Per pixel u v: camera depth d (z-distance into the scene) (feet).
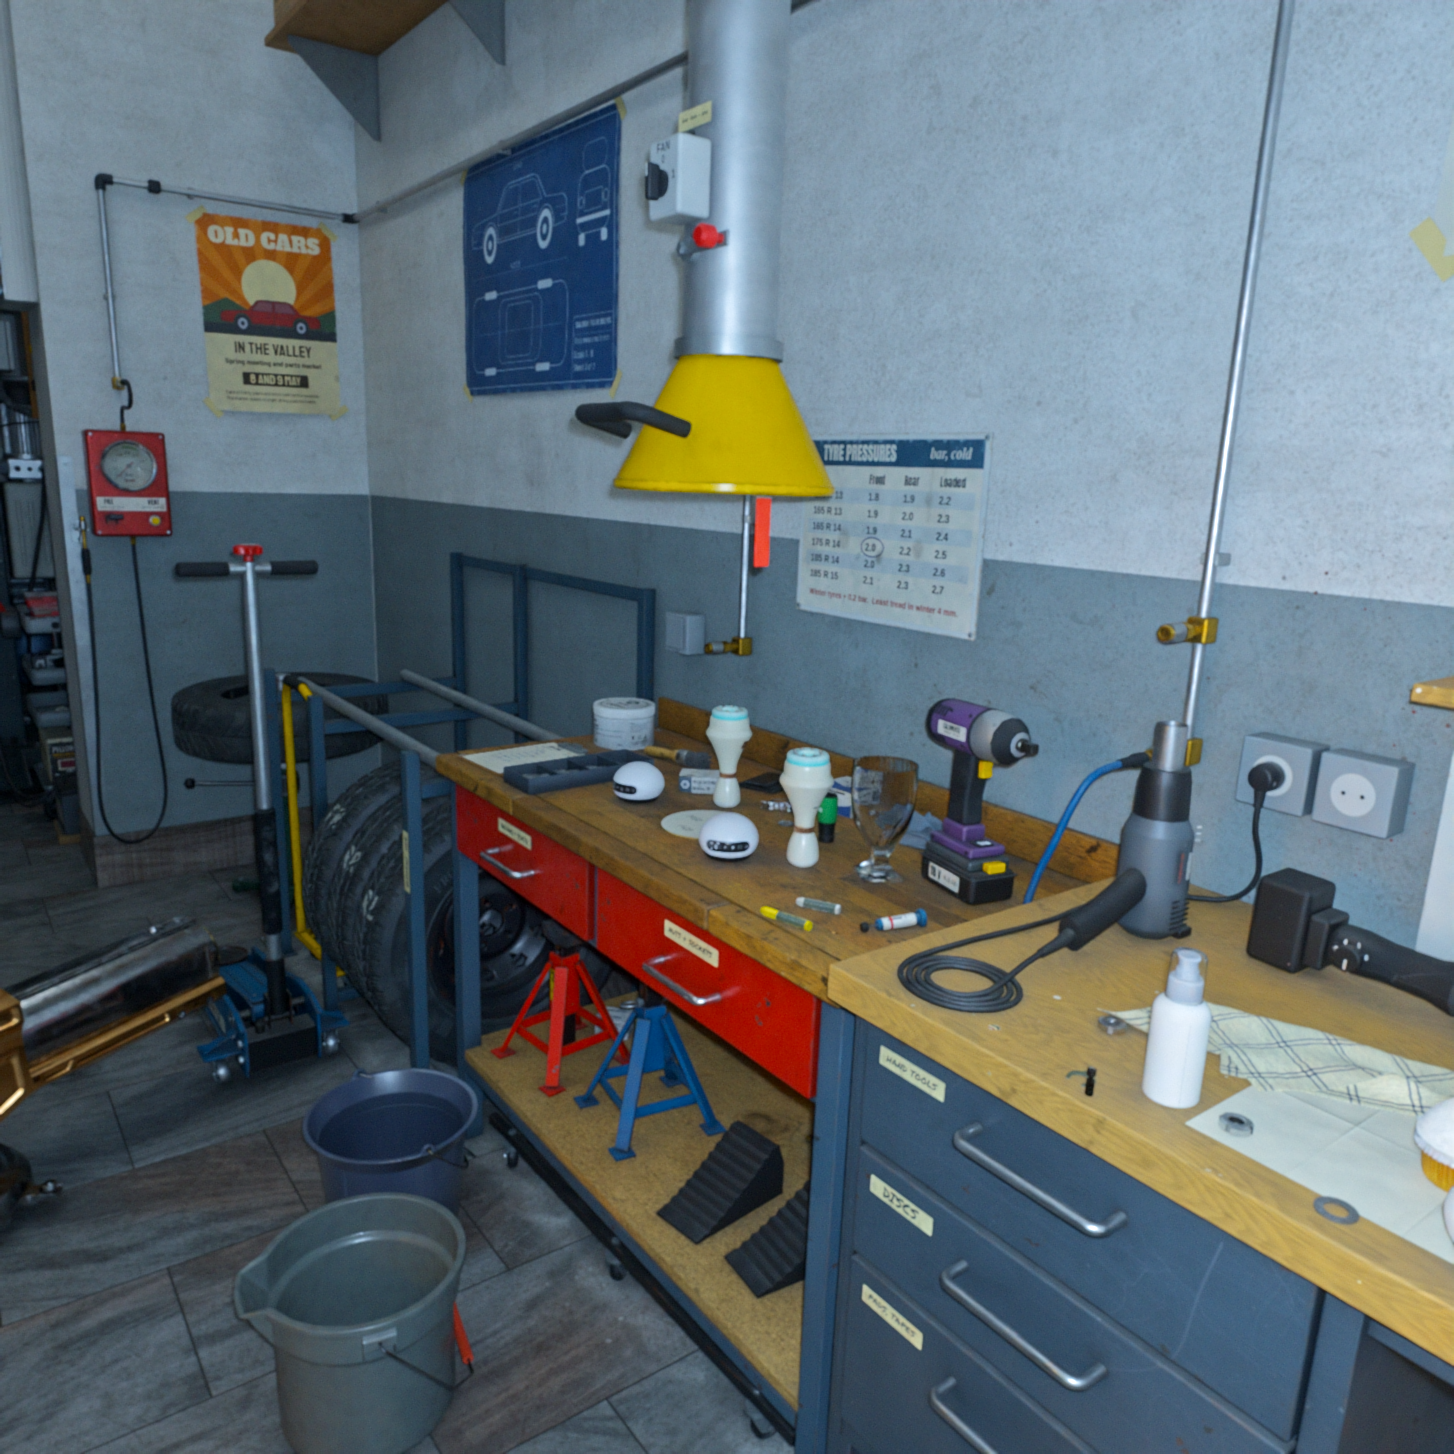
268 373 11.933
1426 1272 2.460
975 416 5.580
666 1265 5.632
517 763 6.994
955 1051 3.457
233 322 11.624
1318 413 4.244
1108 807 5.203
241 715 10.311
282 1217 6.905
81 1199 7.004
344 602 12.950
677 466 4.487
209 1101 8.119
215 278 11.446
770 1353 5.062
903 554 6.059
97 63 10.503
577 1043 7.291
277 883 8.123
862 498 6.268
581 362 8.585
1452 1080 3.225
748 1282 5.473
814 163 6.309
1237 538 4.556
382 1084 7.185
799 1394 4.789
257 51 11.265
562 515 9.163
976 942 4.143
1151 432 4.814
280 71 11.424
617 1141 6.503
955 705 5.020
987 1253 3.524
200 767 12.377
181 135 11.025
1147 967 3.979
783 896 4.971
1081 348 5.046
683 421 4.411
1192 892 4.740
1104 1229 3.022
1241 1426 2.858
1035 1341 3.401
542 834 6.169
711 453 4.466
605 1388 5.706
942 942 4.132
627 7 7.614
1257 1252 2.767
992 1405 3.582
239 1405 5.525
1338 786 4.179
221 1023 8.828
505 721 8.886
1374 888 4.273
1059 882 5.271
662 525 7.979
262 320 11.781
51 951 10.458
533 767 6.711
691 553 7.724
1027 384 5.306
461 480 10.713
